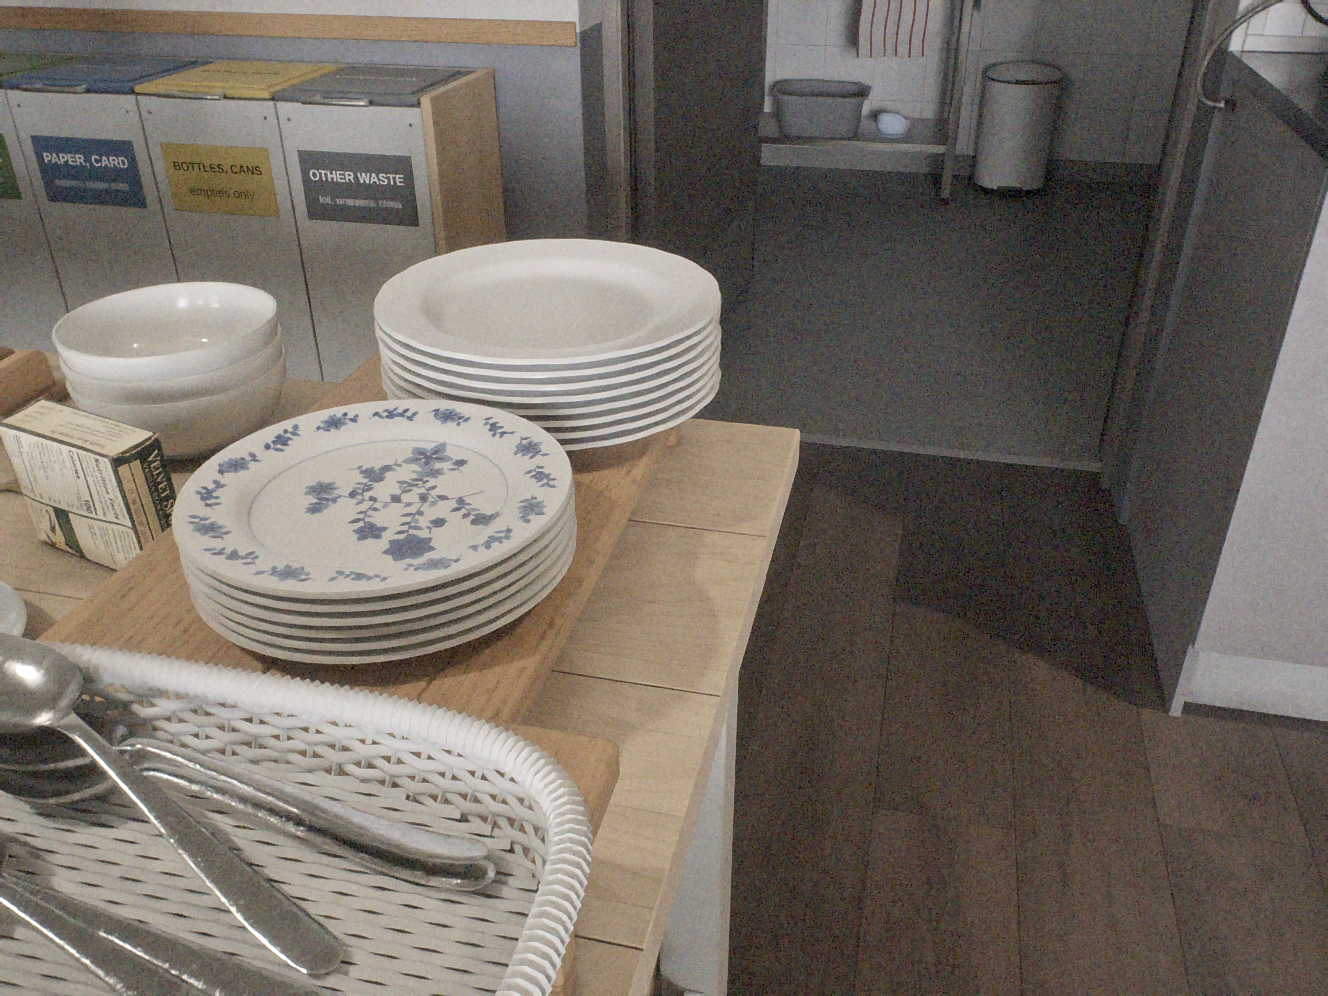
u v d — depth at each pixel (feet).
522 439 1.934
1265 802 5.158
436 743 1.194
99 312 2.704
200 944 1.020
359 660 1.590
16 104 6.539
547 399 2.075
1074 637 6.237
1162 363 6.698
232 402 2.537
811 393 9.028
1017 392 9.024
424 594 1.562
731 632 2.075
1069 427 8.478
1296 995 4.294
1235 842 4.953
